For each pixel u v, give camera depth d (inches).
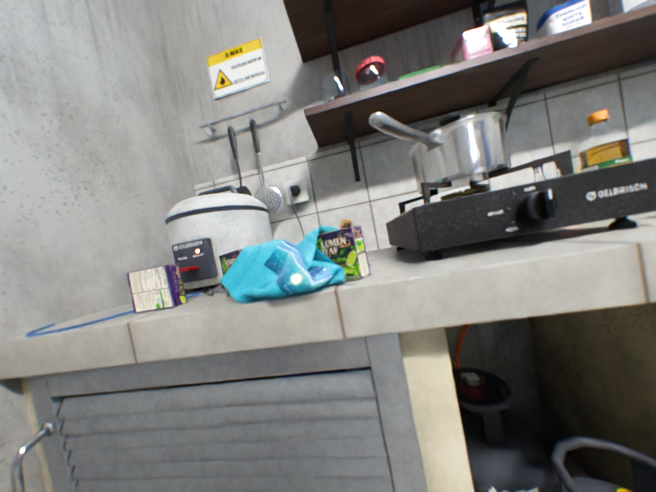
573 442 16.50
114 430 13.42
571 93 27.12
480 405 21.19
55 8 21.42
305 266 11.51
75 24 22.91
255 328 10.94
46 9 20.69
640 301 8.39
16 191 16.71
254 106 33.85
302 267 10.47
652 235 9.00
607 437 21.55
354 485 11.30
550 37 20.17
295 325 10.60
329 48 30.55
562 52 21.65
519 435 21.29
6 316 15.19
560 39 20.06
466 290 9.32
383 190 31.22
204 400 12.41
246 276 12.27
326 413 11.25
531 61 21.92
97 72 24.19
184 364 12.25
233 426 12.39
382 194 31.27
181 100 35.68
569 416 25.72
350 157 31.67
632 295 8.42
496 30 25.28
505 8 25.46
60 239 18.66
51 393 13.89
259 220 22.20
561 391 26.21
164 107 32.76
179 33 35.08
